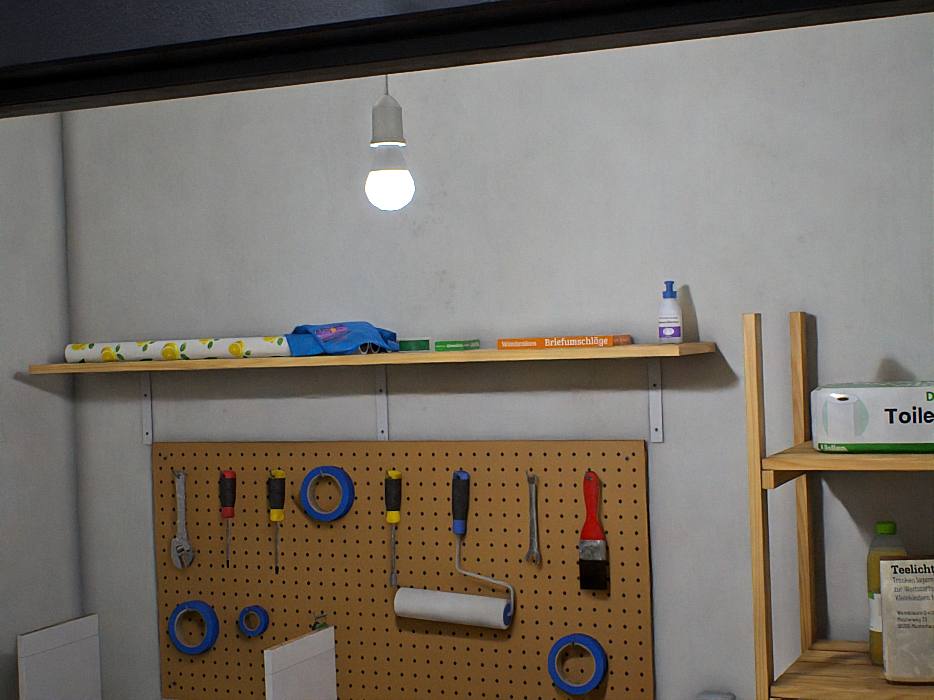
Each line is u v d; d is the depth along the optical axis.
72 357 3.238
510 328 3.023
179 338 3.342
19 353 3.304
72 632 3.259
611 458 2.926
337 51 0.809
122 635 3.429
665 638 2.913
